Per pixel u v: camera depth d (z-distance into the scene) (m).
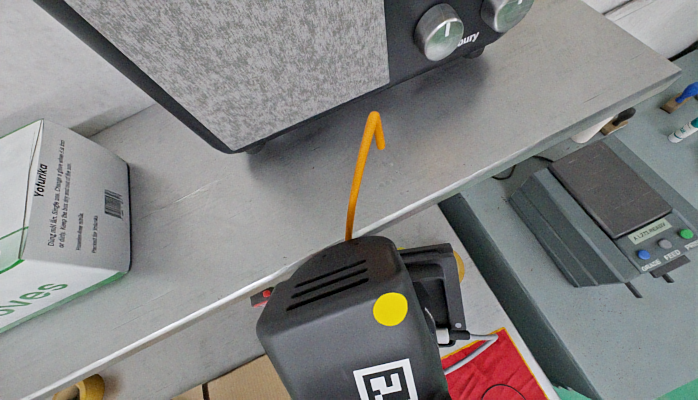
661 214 0.477
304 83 0.168
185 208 0.223
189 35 0.124
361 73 0.176
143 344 0.191
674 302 0.555
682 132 0.640
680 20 0.619
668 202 0.487
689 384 1.114
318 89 0.176
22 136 0.193
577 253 0.531
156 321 0.191
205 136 0.183
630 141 0.690
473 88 0.211
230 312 0.728
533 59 0.210
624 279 0.458
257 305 0.663
